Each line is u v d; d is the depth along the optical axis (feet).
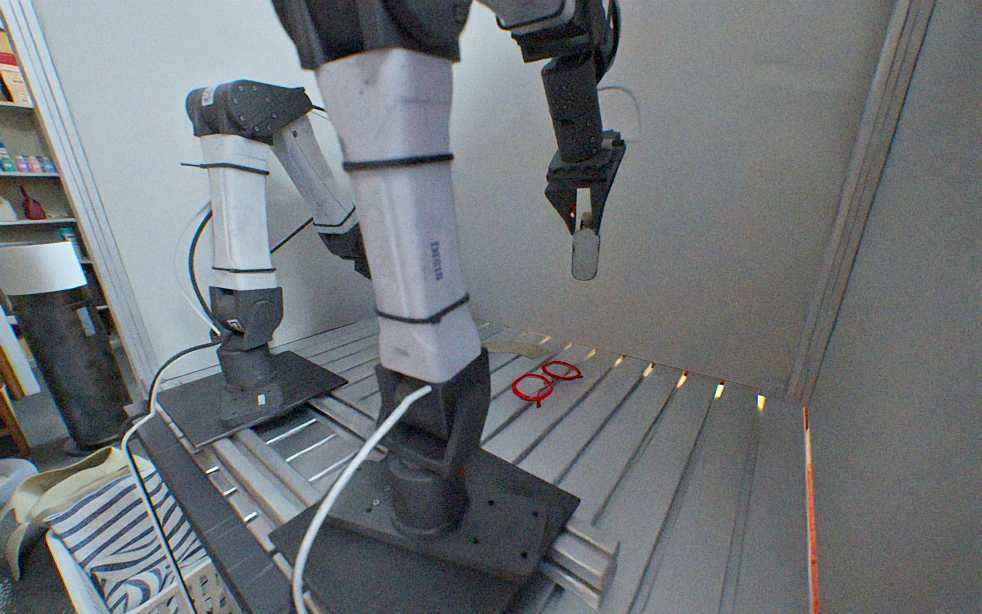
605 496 1.331
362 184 0.717
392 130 0.643
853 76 1.514
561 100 1.346
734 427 1.704
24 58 1.550
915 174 1.043
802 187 1.700
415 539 0.963
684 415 1.800
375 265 0.794
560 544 1.007
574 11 1.080
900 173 1.200
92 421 5.661
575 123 1.399
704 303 2.081
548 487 1.175
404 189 0.691
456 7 0.624
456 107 2.745
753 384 2.041
